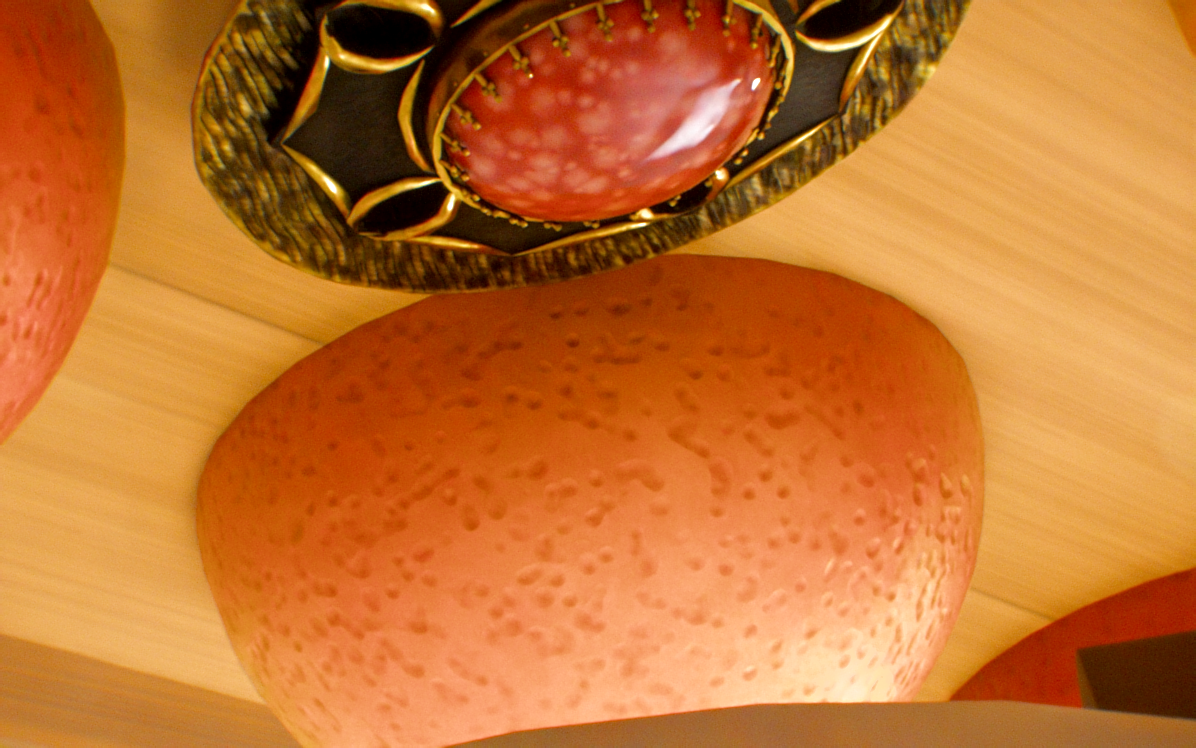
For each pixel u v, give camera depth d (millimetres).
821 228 259
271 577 265
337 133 225
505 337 255
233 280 252
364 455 257
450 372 255
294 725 276
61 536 282
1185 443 298
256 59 217
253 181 229
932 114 248
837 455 258
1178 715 98
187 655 304
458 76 218
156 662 304
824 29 234
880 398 262
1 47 208
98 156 220
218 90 218
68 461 271
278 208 233
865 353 263
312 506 260
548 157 221
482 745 73
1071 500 304
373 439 257
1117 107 250
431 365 256
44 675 340
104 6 222
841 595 260
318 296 256
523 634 255
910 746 69
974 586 316
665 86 218
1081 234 265
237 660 306
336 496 258
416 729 263
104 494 277
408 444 255
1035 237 264
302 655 266
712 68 219
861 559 261
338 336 261
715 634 256
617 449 252
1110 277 272
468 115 218
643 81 217
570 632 254
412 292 247
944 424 269
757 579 256
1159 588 320
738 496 254
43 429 266
